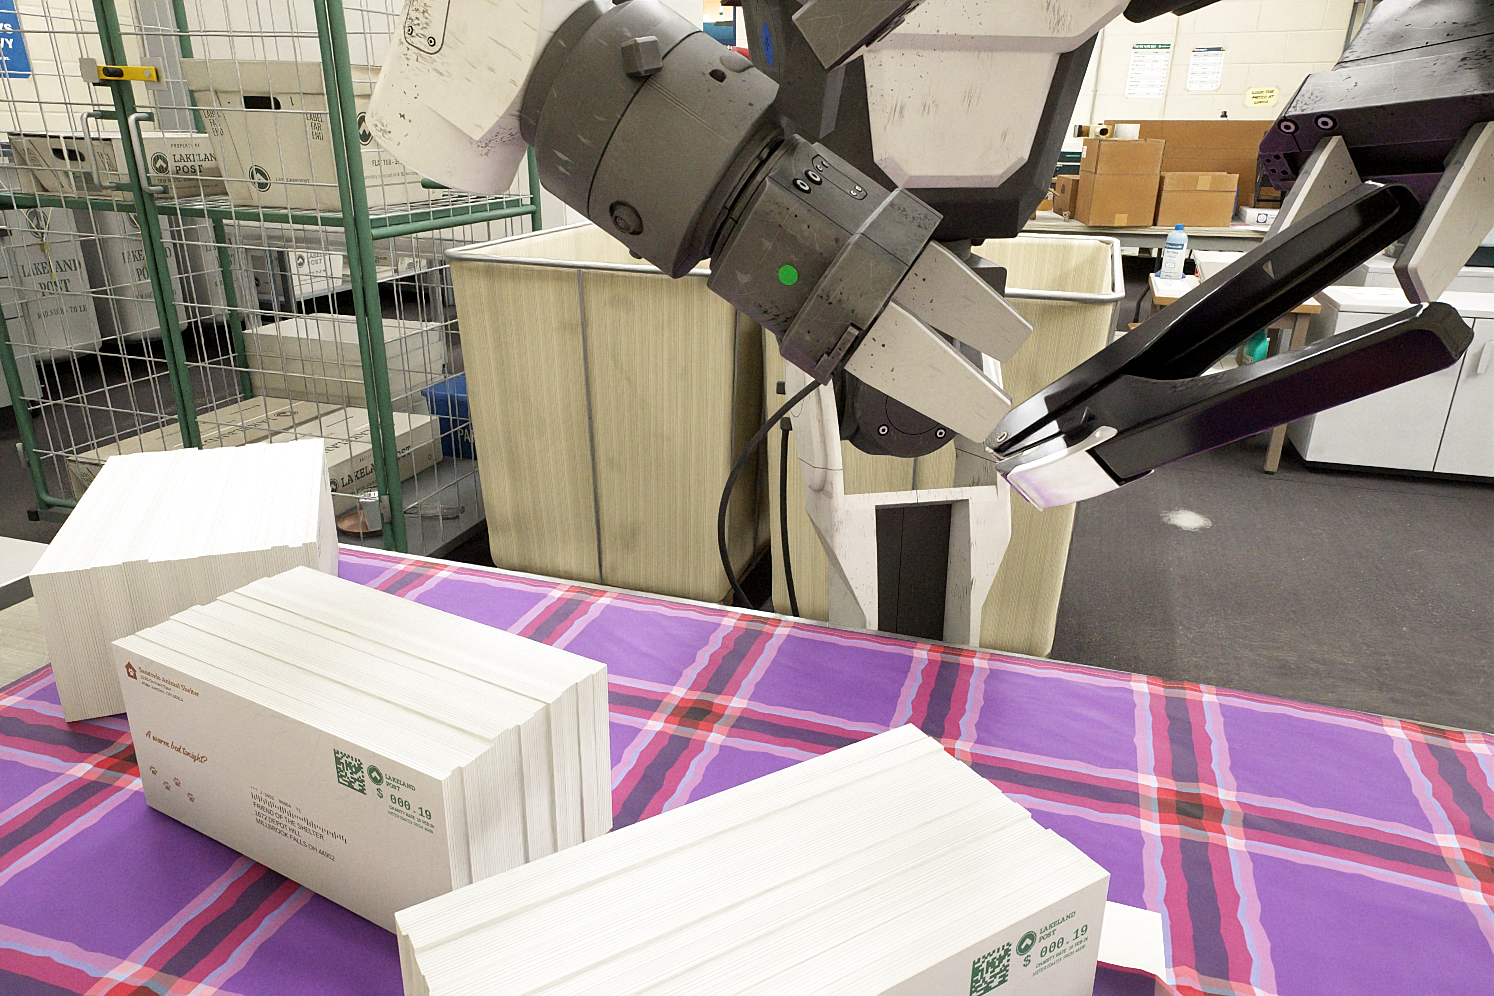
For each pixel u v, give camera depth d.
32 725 0.672
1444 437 3.434
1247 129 4.626
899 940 0.365
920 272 0.454
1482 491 3.472
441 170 0.426
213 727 0.531
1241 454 3.814
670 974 0.347
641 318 2.029
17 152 2.368
